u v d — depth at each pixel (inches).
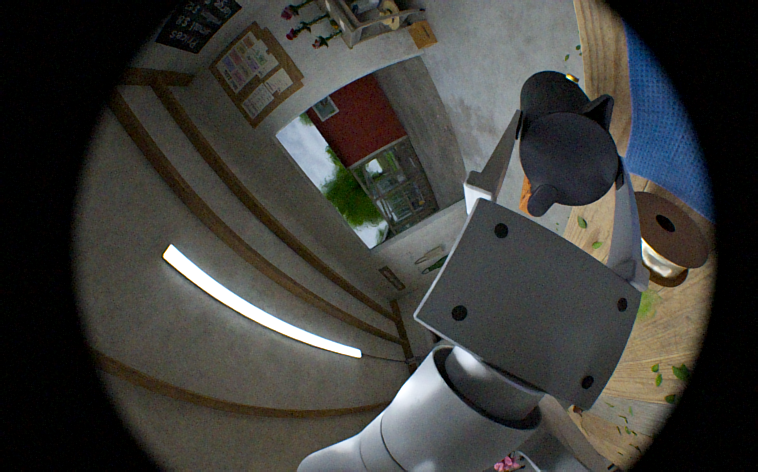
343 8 19.00
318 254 101.36
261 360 35.57
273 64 35.83
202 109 32.13
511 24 11.54
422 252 139.93
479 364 2.06
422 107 99.77
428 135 128.58
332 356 65.92
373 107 157.21
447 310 2.52
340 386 57.43
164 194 19.45
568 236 12.47
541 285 1.99
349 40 33.53
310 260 86.83
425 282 169.41
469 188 3.15
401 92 109.70
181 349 14.69
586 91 3.20
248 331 37.30
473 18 16.70
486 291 2.36
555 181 3.72
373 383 77.37
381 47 44.08
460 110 65.23
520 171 54.47
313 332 64.82
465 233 2.73
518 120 3.38
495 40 19.40
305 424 31.57
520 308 2.05
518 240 2.32
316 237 107.68
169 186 21.14
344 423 43.65
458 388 2.05
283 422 26.45
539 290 1.98
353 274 133.70
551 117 2.36
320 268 92.17
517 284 2.17
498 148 3.27
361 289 132.99
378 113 163.47
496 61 26.08
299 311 64.25
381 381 84.55
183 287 22.03
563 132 2.40
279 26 22.45
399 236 128.24
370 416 57.14
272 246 66.61
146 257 12.67
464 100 56.50
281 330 47.98
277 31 24.08
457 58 37.51
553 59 11.79
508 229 2.43
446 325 2.46
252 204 58.38
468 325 2.33
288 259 73.67
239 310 36.55
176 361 11.96
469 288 2.48
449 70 47.27
